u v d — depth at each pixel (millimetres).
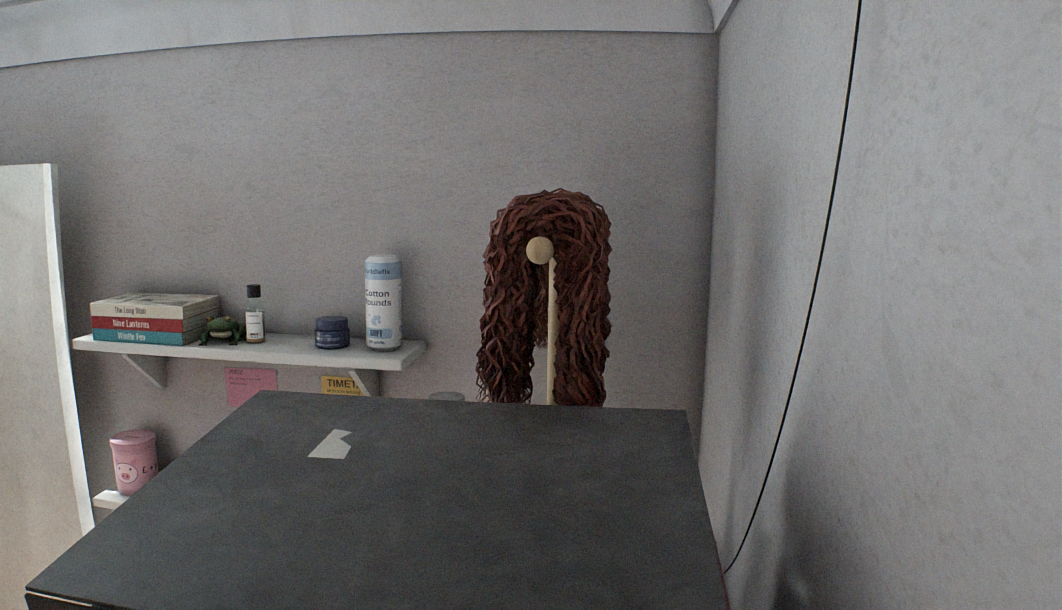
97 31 1186
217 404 1299
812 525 473
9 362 1175
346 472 411
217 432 456
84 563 306
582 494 392
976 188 257
